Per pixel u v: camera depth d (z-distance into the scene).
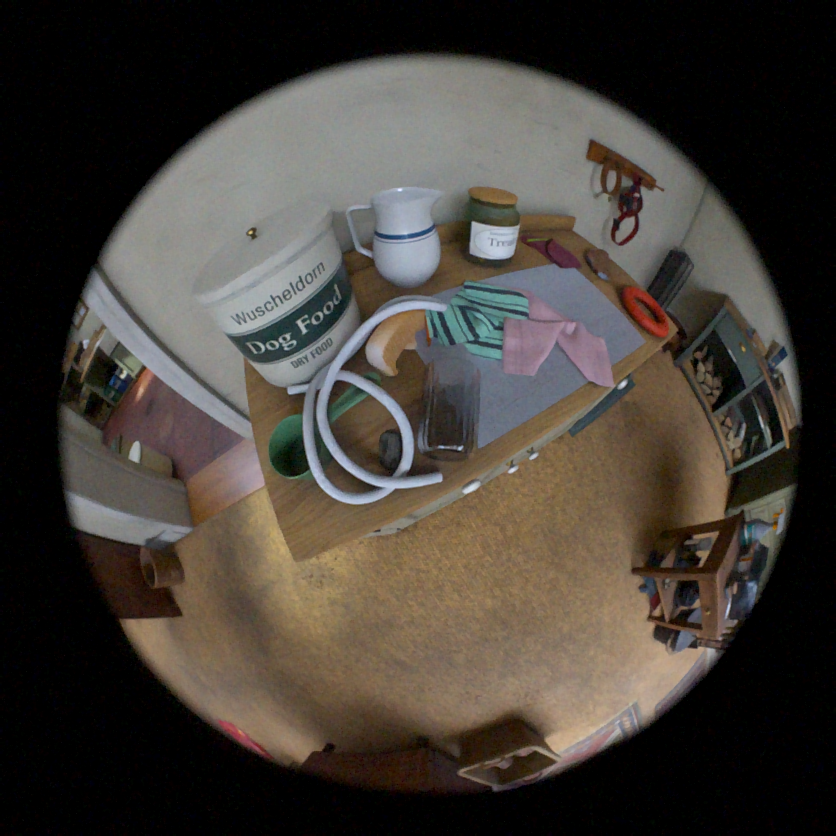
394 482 0.280
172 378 0.366
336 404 0.290
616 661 0.647
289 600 0.887
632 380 1.255
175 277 0.223
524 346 0.357
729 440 0.923
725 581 0.266
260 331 0.237
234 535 0.991
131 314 0.179
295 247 0.183
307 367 0.325
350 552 0.988
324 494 0.298
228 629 0.763
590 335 0.374
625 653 0.657
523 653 0.776
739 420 0.893
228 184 0.157
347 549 0.993
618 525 0.971
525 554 0.965
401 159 0.276
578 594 0.868
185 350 0.359
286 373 0.320
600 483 1.056
